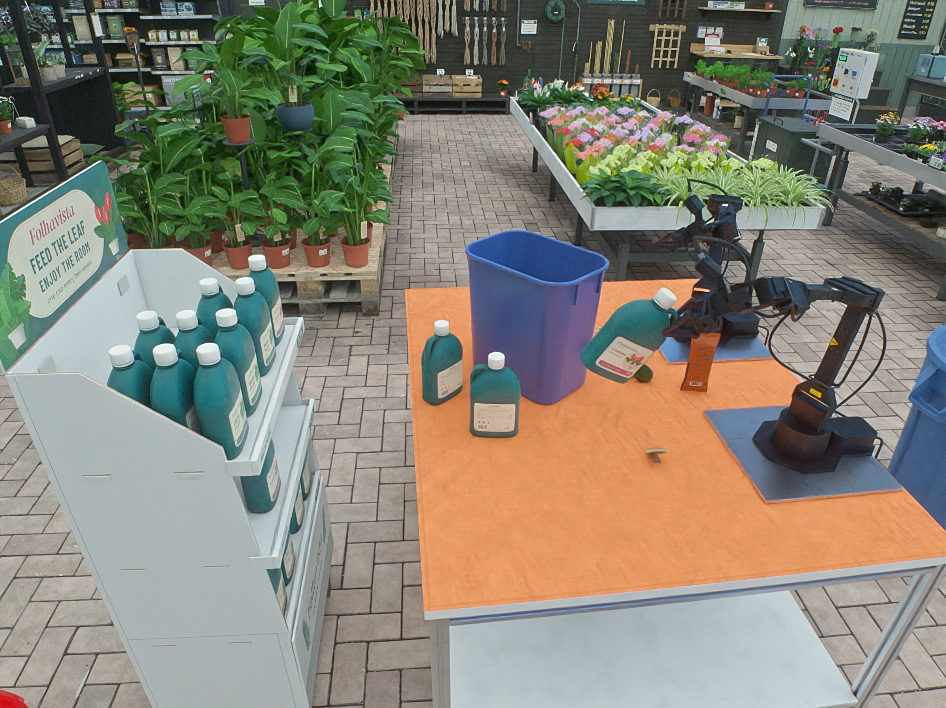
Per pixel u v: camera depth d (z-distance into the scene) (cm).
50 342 124.8
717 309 129.2
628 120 503.9
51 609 208.5
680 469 156.7
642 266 468.5
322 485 203.8
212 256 390.9
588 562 131.4
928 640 204.4
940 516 233.1
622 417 174.7
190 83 527.4
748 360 201.4
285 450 172.6
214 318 145.5
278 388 146.9
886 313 410.4
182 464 124.7
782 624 183.2
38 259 122.6
